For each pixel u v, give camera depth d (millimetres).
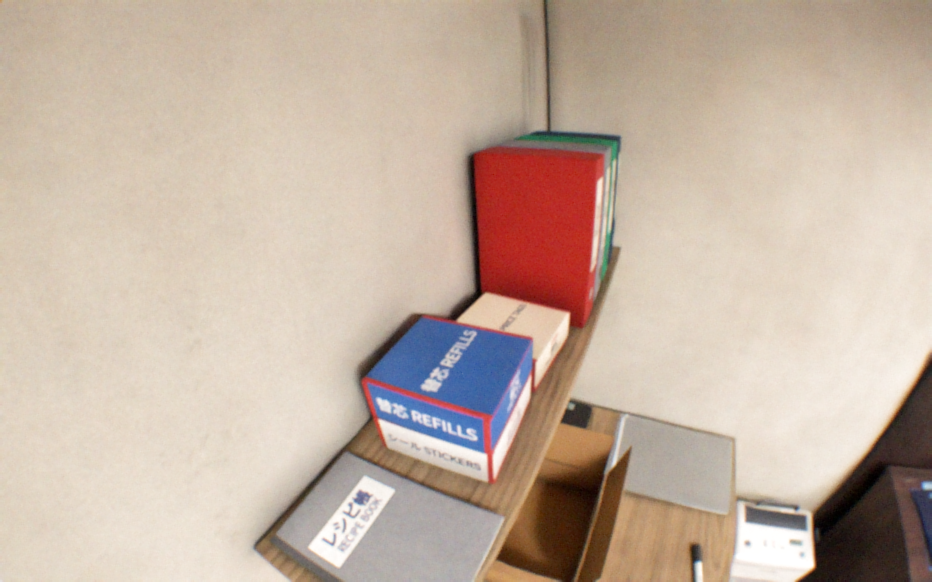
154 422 198
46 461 121
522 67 644
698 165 719
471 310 529
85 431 149
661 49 632
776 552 784
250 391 276
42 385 123
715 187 721
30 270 114
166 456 206
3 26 54
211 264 229
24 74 80
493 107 570
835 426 782
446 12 400
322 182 308
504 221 533
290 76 248
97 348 158
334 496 328
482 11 474
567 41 714
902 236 503
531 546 739
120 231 164
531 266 548
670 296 898
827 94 489
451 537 291
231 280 247
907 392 605
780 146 602
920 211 450
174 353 211
